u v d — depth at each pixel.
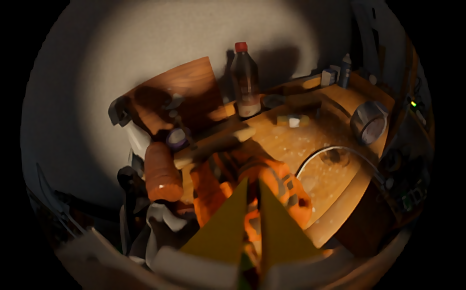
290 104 0.347
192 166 0.281
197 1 0.216
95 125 0.287
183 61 0.327
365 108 0.170
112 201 0.523
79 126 0.246
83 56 0.143
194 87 0.363
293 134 0.289
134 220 0.197
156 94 0.330
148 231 0.160
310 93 0.354
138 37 0.218
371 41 0.299
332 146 0.237
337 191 0.168
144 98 0.320
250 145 0.293
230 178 0.219
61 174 0.237
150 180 0.188
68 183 0.285
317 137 0.266
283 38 0.383
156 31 0.232
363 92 0.366
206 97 0.389
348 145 0.224
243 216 0.061
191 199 0.225
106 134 0.329
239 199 0.080
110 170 0.413
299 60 0.478
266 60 0.429
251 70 0.291
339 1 0.239
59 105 0.147
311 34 0.399
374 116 0.144
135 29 0.197
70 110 0.194
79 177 0.325
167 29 0.242
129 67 0.260
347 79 0.364
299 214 0.148
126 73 0.265
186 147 0.328
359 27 0.323
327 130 0.272
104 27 0.135
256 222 0.148
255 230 0.140
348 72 0.340
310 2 0.272
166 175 0.200
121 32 0.180
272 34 0.363
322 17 0.338
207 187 0.219
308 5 0.285
